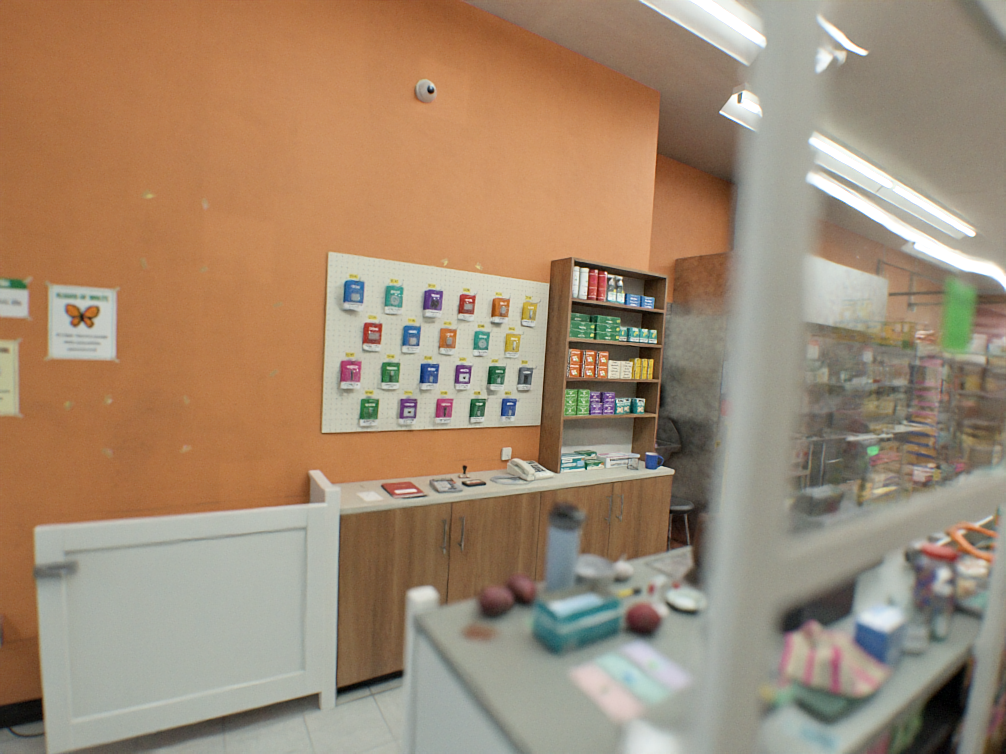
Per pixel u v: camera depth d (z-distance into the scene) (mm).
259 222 2198
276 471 2331
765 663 554
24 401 1824
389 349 2551
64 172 1823
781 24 466
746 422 497
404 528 2292
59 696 1630
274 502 2338
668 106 3589
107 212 1907
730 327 4114
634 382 3500
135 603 1736
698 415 4291
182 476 2129
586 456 3184
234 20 2065
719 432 4163
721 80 3189
